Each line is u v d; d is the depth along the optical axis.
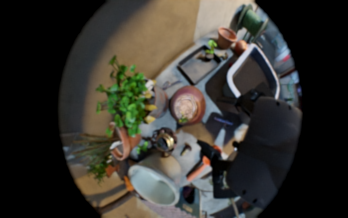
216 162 0.075
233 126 0.272
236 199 0.818
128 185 0.319
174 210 0.422
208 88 0.297
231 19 0.221
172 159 0.288
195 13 0.157
